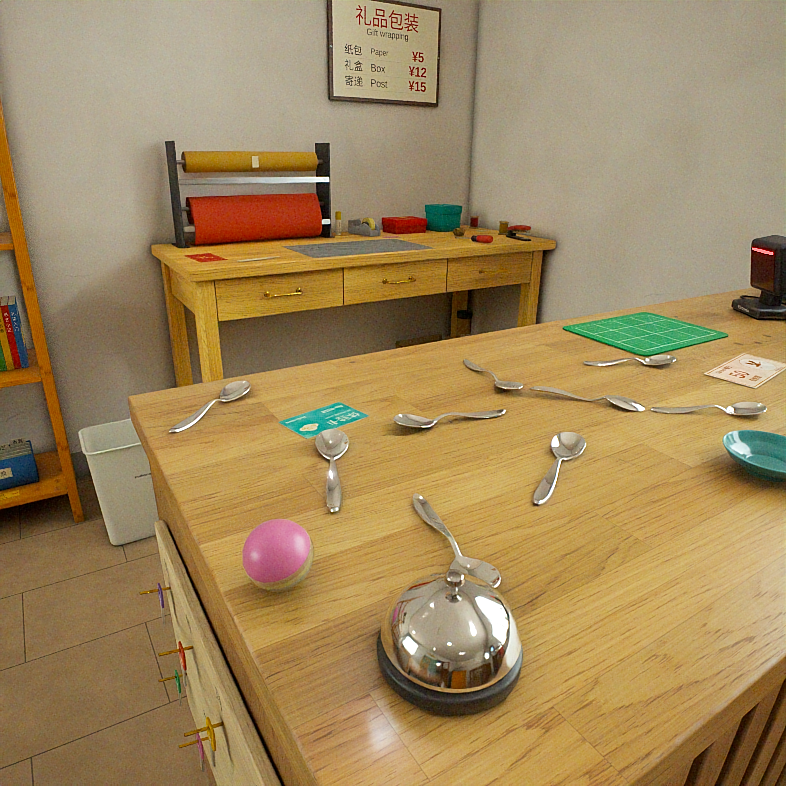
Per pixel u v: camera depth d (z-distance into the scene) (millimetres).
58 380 2127
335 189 2451
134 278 2152
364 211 2555
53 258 1988
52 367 2102
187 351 2271
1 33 1701
